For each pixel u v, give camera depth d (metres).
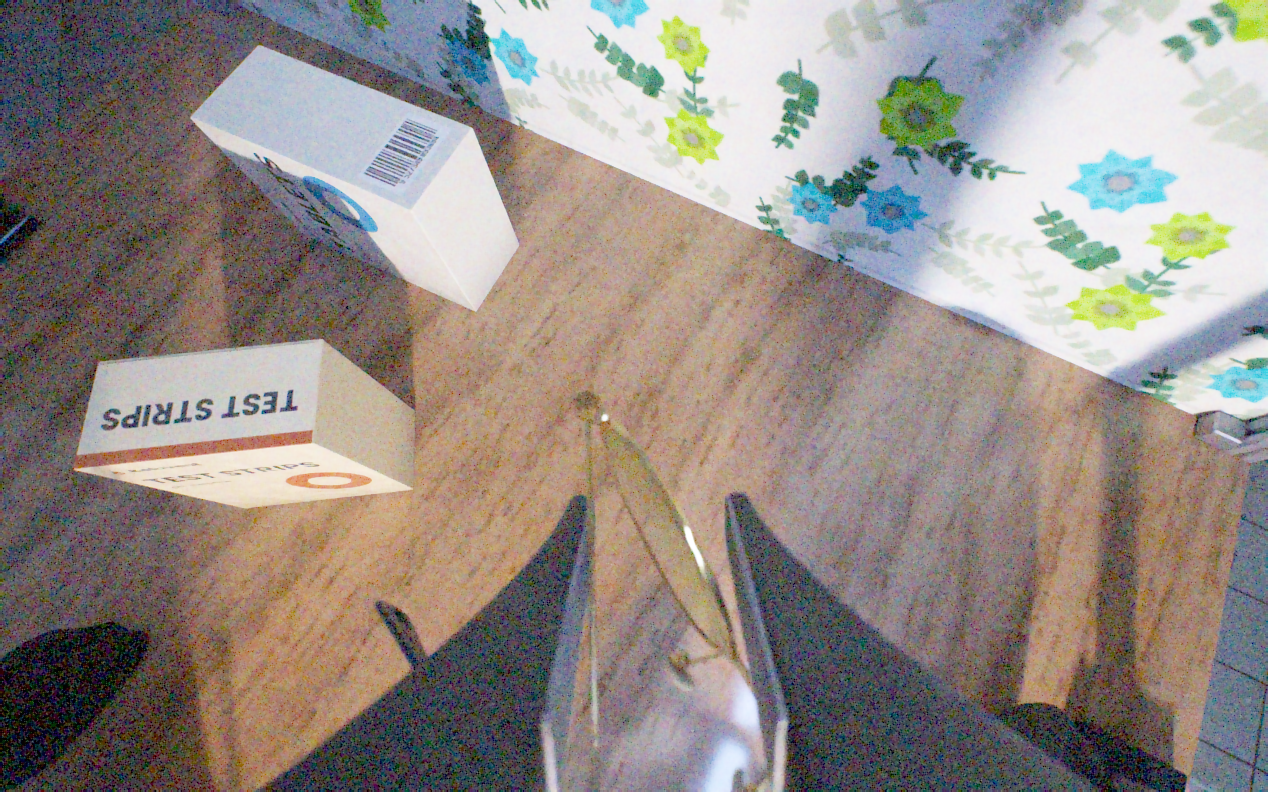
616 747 0.366
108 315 0.474
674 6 0.353
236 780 0.361
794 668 0.078
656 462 0.428
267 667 0.383
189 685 0.380
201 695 0.378
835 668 0.078
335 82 0.385
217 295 0.479
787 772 0.072
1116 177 0.312
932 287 0.455
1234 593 1.161
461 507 0.418
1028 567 0.400
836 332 0.462
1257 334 0.352
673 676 0.112
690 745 0.366
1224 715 1.088
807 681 0.076
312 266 0.488
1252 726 1.082
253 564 0.406
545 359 0.457
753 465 0.426
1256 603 1.155
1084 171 0.318
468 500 0.419
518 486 0.423
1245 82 0.251
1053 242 0.366
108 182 0.519
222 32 0.581
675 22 0.362
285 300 0.477
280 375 0.313
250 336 0.466
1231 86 0.254
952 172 0.358
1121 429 0.433
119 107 0.549
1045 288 0.401
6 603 0.398
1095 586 0.395
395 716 0.072
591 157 0.524
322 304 0.475
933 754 0.066
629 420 0.439
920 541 0.407
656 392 0.446
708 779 0.359
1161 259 0.341
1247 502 1.222
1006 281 0.413
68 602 0.398
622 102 0.445
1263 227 0.298
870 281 0.478
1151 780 0.347
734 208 0.489
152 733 0.371
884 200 0.403
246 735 0.370
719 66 0.374
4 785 0.341
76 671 0.343
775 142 0.406
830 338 0.461
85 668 0.347
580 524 0.115
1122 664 0.379
